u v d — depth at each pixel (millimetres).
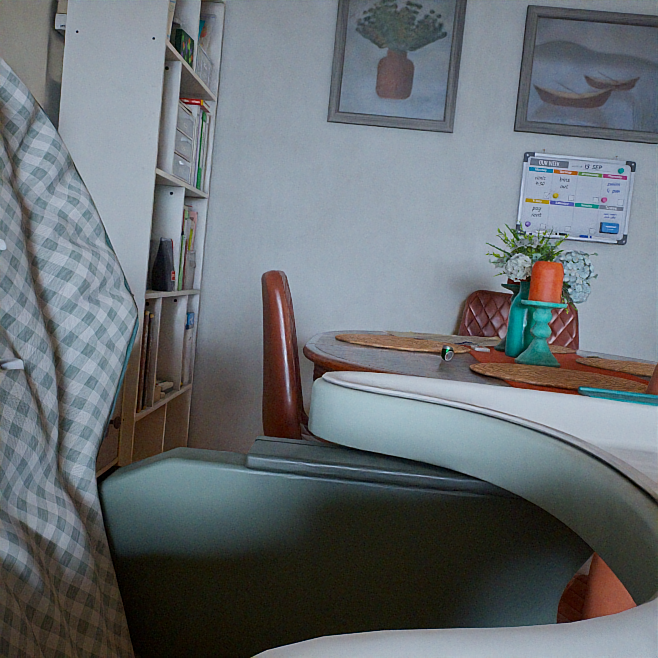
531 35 3089
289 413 1775
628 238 3144
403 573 456
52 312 437
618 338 3170
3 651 316
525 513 451
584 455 361
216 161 3195
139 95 2351
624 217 3131
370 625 459
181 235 2819
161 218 2769
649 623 169
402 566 456
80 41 2348
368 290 3201
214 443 3266
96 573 420
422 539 455
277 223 3200
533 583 453
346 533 456
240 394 3249
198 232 3165
